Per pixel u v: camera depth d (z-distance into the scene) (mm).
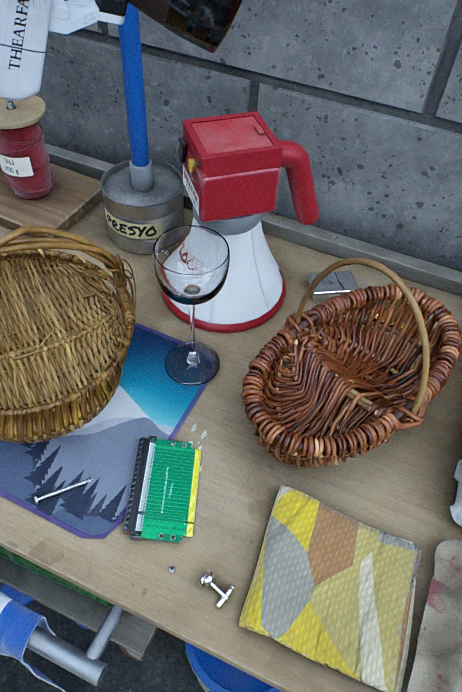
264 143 514
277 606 429
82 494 496
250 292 615
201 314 622
